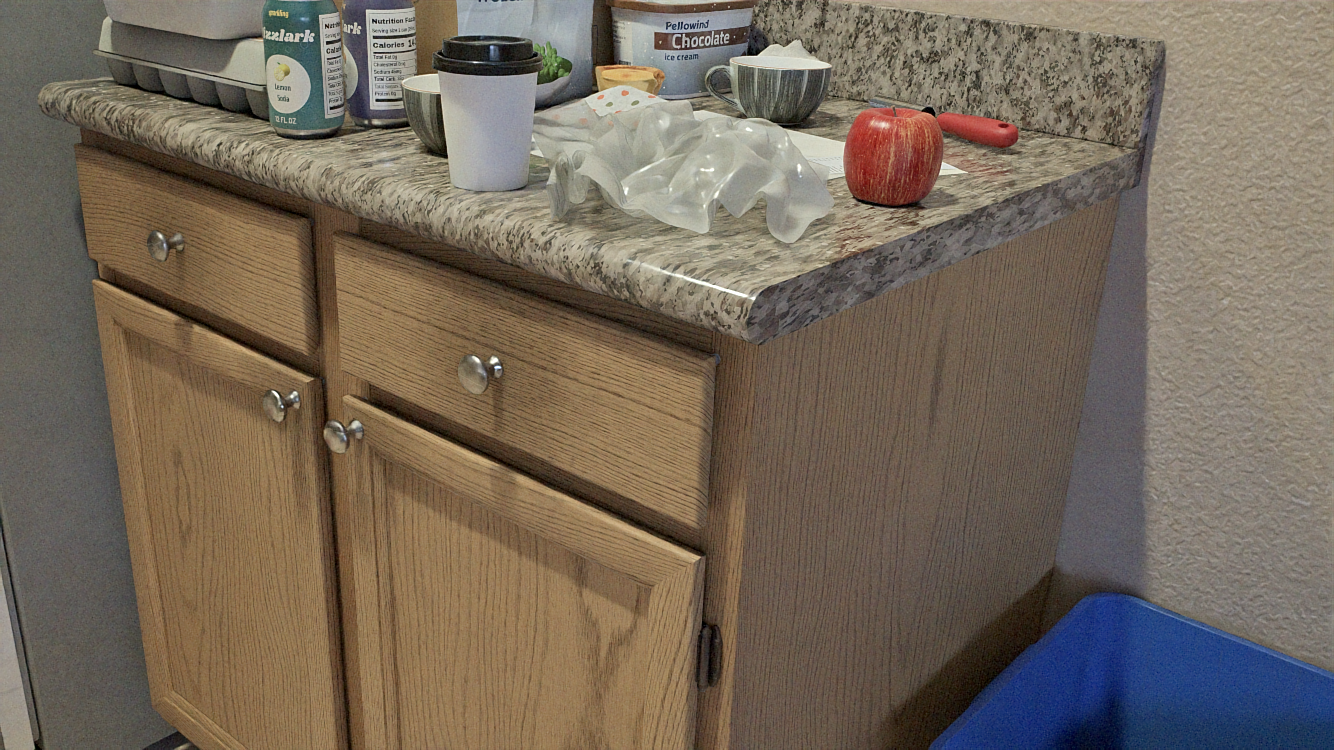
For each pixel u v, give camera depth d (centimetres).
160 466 140.8
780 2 142.3
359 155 106.1
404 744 122.2
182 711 153.4
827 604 99.9
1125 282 127.3
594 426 90.6
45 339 142.5
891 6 135.1
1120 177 119.0
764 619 92.6
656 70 129.1
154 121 118.2
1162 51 118.5
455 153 96.0
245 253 115.1
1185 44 117.4
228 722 147.4
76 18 135.2
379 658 119.0
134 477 144.4
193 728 152.2
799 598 95.9
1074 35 121.7
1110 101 121.2
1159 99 120.3
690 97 136.5
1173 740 131.4
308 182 103.4
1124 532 134.7
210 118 117.9
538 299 91.5
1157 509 131.6
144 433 141.2
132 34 126.8
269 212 110.8
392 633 117.6
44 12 132.5
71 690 157.4
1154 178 122.6
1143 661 131.8
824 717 105.4
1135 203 124.5
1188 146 119.7
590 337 88.4
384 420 107.7
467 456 101.5
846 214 94.3
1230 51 115.0
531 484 97.3
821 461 92.6
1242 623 128.8
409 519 111.0
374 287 103.5
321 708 129.3
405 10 113.3
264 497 127.1
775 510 89.4
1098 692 135.2
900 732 119.5
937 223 92.9
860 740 112.6
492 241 90.4
